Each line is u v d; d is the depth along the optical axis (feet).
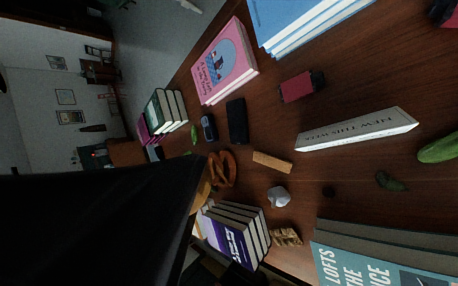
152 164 0.234
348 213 0.886
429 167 0.602
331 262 0.768
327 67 0.801
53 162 13.157
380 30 0.620
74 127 14.798
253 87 1.181
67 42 11.904
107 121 17.133
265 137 1.209
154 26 7.046
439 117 0.552
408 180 0.661
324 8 0.598
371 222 0.806
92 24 12.538
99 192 0.171
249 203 1.536
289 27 0.692
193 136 1.898
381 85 0.662
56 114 13.930
